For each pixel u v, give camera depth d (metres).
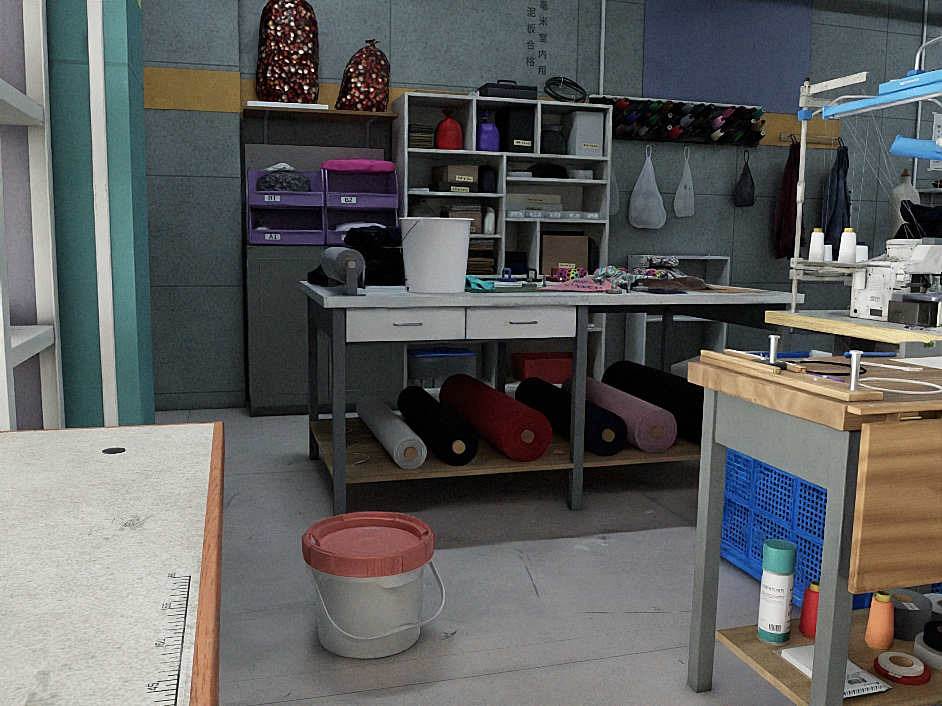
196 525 0.668
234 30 4.524
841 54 5.828
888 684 1.520
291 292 4.509
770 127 5.742
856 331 2.447
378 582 1.902
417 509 3.051
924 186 6.179
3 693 0.415
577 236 5.062
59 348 1.397
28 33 1.328
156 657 0.456
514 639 2.063
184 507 0.712
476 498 3.190
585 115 4.983
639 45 5.398
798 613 2.219
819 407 1.369
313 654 1.973
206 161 4.577
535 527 2.876
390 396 4.741
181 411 4.684
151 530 0.654
